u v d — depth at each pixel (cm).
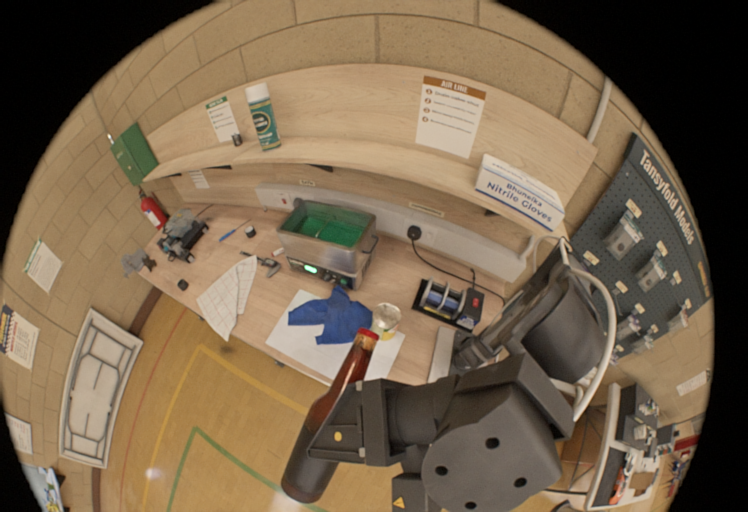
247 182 79.9
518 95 18.4
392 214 66.1
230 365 154.3
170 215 139.7
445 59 18.4
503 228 54.3
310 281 76.0
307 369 64.6
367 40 18.2
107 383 124.8
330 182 68.3
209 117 45.6
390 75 26.9
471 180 39.8
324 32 16.1
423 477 9.2
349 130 46.6
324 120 45.1
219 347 160.2
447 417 10.7
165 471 119.0
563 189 31.2
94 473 90.2
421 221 63.5
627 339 45.8
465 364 56.4
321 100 38.4
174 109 38.8
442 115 33.1
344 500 118.0
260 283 76.8
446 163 42.8
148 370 153.7
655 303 24.1
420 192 58.5
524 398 8.5
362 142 47.8
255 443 133.0
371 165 41.6
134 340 154.1
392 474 123.9
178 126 48.0
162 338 165.6
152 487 110.6
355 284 68.1
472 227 60.6
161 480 115.0
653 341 33.1
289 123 48.0
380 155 43.8
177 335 166.0
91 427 98.6
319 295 73.7
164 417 137.6
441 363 62.5
